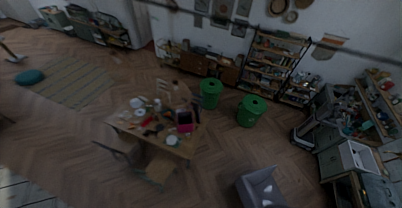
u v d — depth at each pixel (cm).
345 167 258.9
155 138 254.7
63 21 567.6
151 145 322.3
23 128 320.0
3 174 261.5
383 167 243.5
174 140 254.4
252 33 369.9
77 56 501.7
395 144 240.6
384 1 255.3
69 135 319.5
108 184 267.1
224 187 281.8
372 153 260.2
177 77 479.4
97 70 464.2
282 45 345.9
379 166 244.0
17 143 298.5
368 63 325.1
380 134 269.5
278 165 319.9
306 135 348.8
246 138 356.0
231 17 362.0
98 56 512.8
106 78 444.6
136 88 430.0
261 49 352.7
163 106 302.1
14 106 353.2
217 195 272.0
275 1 309.0
